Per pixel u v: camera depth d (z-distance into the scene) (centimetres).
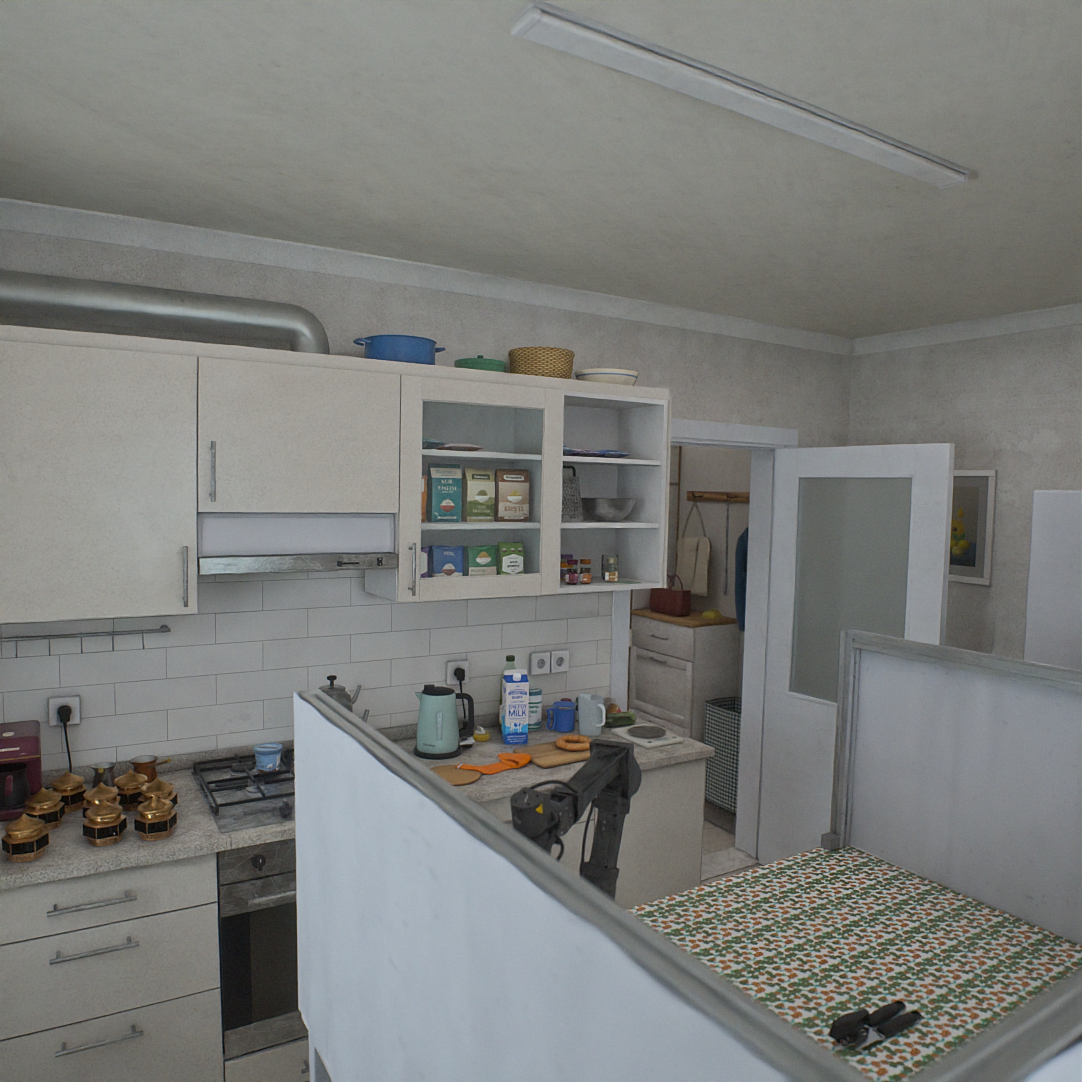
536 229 246.9
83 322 239.2
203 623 262.1
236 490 234.1
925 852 212.6
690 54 143.9
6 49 142.6
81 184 211.4
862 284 300.1
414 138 182.6
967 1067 52.7
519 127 176.0
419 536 264.3
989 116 162.4
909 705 216.4
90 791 217.1
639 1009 64.0
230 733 268.6
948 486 318.0
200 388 227.2
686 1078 59.4
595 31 134.5
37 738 218.9
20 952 189.5
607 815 175.0
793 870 216.2
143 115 170.8
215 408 229.6
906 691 217.1
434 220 240.1
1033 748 188.9
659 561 318.8
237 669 268.5
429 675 304.5
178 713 259.8
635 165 195.7
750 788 413.3
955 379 366.3
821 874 213.9
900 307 334.4
